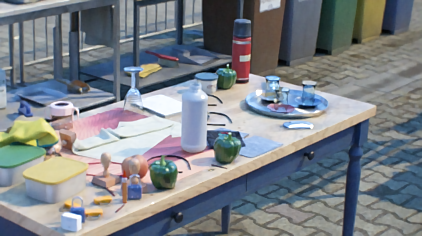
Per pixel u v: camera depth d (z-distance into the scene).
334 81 6.524
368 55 7.332
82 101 5.225
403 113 5.839
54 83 5.570
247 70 3.635
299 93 3.499
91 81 6.342
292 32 6.783
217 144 2.762
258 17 6.305
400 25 8.144
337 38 7.275
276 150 2.918
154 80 5.622
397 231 4.096
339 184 4.630
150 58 6.145
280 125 3.152
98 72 5.768
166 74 5.764
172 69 5.885
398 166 4.903
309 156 3.118
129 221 2.417
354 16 7.416
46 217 2.361
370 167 4.876
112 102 5.886
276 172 3.022
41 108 5.077
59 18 5.538
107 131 2.950
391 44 7.745
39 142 2.700
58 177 2.456
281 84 3.655
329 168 4.855
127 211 2.417
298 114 3.213
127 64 5.977
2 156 2.595
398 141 5.299
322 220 4.196
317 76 6.642
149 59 6.118
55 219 2.352
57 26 5.555
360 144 3.421
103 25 5.405
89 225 2.324
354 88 6.376
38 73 6.517
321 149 3.228
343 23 7.289
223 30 6.452
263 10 6.329
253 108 3.285
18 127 2.726
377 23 7.830
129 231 2.486
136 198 2.493
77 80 5.455
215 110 3.297
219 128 3.094
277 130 3.100
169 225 2.624
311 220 4.194
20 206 2.423
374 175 4.762
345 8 7.246
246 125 3.142
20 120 2.907
